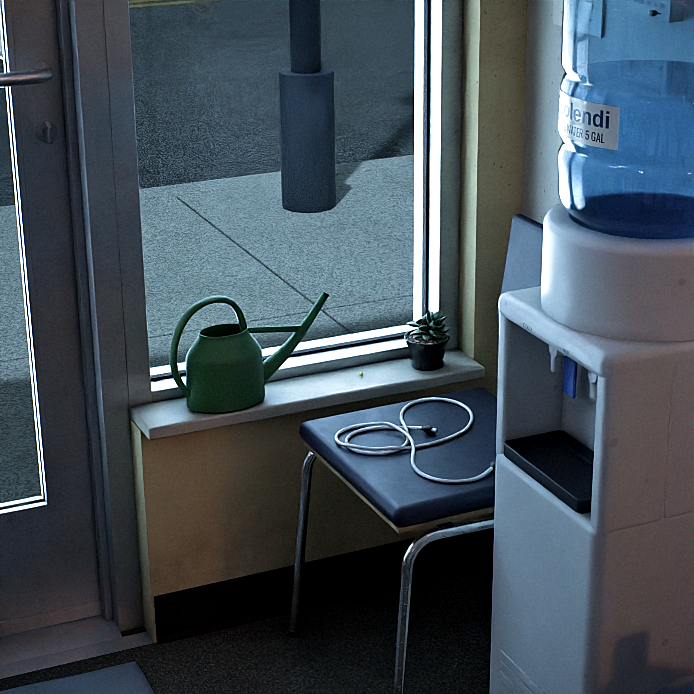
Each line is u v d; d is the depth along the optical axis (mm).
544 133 2980
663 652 2417
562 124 2252
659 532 2331
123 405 2965
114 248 2854
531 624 2512
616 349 2211
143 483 2963
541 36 2933
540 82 2963
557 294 2301
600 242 2220
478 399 3016
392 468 2740
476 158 3029
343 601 3227
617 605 2345
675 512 2331
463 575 3320
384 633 3111
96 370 2948
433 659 3023
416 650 3053
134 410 2951
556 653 2450
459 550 3316
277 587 3159
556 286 2300
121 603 3104
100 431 2997
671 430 2276
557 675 2459
